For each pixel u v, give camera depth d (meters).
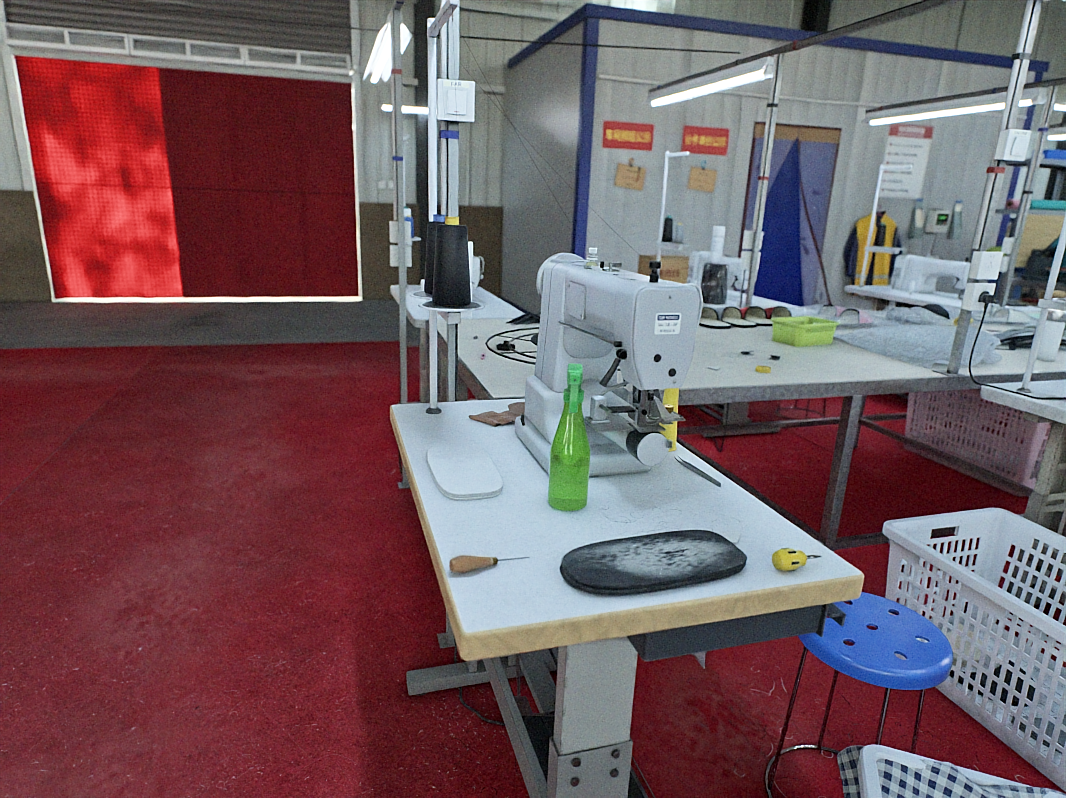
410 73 8.029
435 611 2.155
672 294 1.009
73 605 2.116
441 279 1.279
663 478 1.287
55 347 5.442
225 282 8.010
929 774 1.113
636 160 6.145
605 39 5.762
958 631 1.798
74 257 7.533
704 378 2.094
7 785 1.477
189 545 2.498
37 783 1.484
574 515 1.121
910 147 6.930
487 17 8.083
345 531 2.645
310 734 1.647
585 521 1.101
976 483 3.360
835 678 1.576
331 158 7.931
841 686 1.884
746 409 3.897
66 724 1.649
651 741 1.665
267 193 7.863
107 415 3.875
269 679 1.827
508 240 8.482
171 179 7.535
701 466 1.354
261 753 1.586
